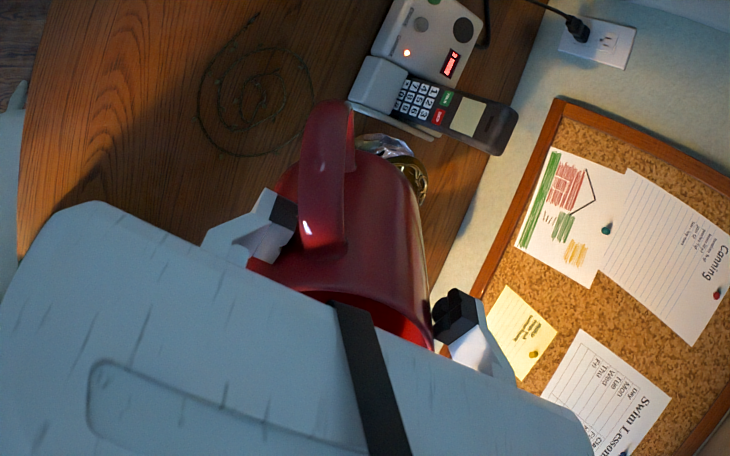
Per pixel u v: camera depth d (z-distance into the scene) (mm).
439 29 386
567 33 459
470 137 347
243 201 428
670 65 352
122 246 84
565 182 487
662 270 389
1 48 568
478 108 339
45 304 66
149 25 272
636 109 404
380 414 90
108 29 252
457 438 109
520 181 538
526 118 540
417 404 108
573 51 457
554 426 139
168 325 81
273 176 431
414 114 400
